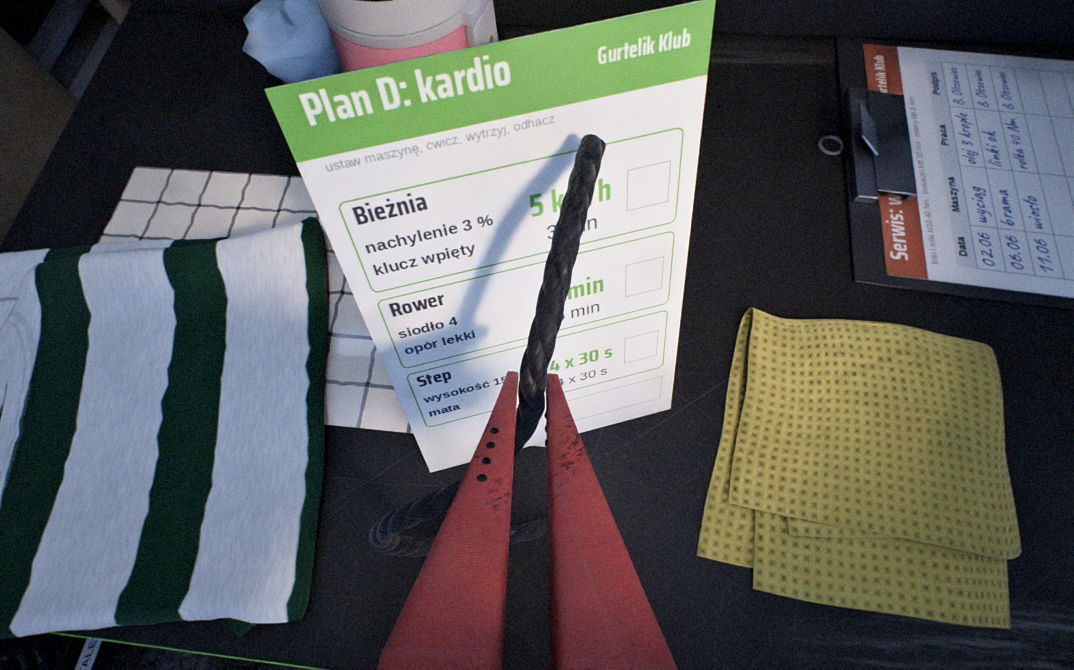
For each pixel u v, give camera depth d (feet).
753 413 0.978
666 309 0.830
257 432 0.980
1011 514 0.899
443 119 0.567
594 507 0.404
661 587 0.894
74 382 1.060
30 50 5.165
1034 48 1.315
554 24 1.400
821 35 1.350
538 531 0.906
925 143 1.204
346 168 0.578
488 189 0.632
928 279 1.076
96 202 1.248
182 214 1.222
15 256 1.173
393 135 0.567
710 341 1.057
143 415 1.016
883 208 1.143
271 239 1.073
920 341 1.020
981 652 0.841
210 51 1.426
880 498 0.912
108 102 1.370
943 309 1.063
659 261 0.763
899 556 0.886
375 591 0.908
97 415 1.031
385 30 0.497
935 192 1.153
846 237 1.134
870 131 1.159
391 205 0.618
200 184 1.253
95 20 5.994
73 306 1.100
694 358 1.044
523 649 0.867
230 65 1.403
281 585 0.862
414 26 0.497
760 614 0.873
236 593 0.855
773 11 1.305
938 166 1.179
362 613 0.896
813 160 1.213
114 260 1.086
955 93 1.255
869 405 0.978
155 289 1.096
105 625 0.868
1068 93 1.242
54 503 0.965
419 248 0.663
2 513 0.971
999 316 1.053
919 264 1.089
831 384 0.990
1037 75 1.266
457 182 0.617
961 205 1.138
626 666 0.297
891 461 0.937
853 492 0.917
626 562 0.360
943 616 0.851
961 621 0.848
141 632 0.899
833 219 1.152
